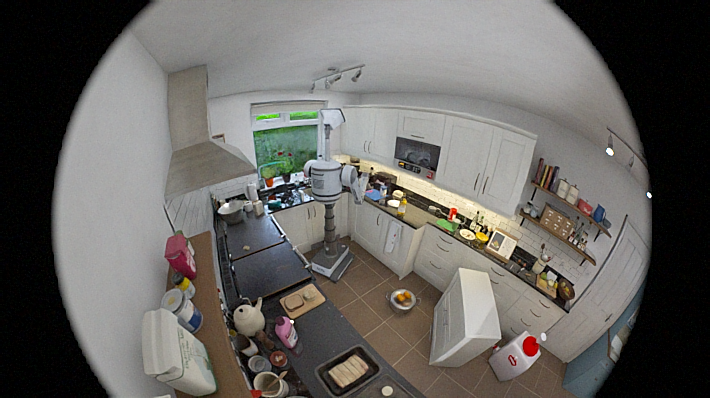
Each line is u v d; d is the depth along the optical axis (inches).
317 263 91.41
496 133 44.41
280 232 68.74
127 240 8.16
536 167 44.08
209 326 11.72
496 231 60.40
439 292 87.13
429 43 20.39
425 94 71.20
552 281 39.63
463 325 42.71
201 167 26.09
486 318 42.44
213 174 26.05
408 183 99.89
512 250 54.91
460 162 59.97
